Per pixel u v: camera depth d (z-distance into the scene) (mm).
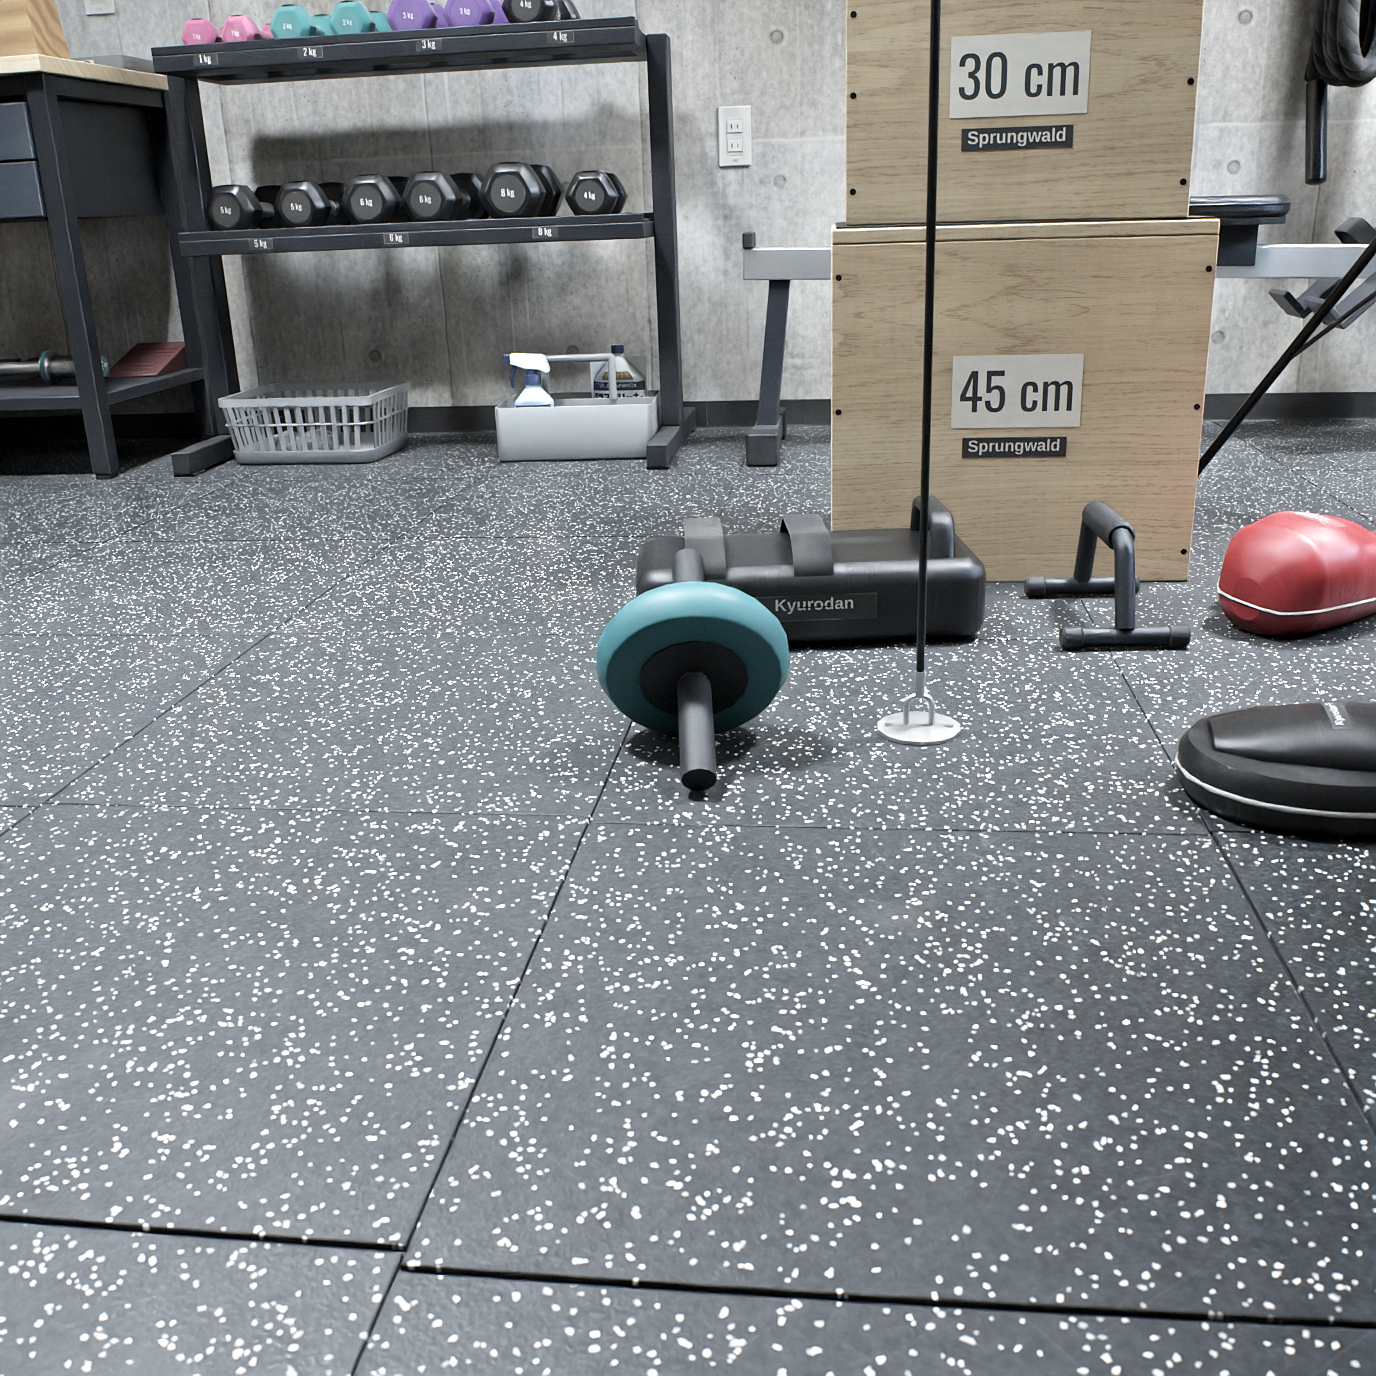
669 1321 606
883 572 1487
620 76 2817
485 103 2869
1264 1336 584
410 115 2896
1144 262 1594
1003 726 1275
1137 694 1343
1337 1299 601
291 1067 800
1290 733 1059
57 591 1881
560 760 1235
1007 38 1543
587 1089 771
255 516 2311
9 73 2434
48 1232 672
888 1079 770
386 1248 660
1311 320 1918
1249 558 1485
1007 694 1356
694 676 1204
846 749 1236
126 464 2879
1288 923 915
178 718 1376
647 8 2765
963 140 1590
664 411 2755
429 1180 702
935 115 1083
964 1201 673
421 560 1970
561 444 2692
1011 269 1613
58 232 2546
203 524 2266
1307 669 1394
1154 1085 754
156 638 1647
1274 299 2664
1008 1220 659
